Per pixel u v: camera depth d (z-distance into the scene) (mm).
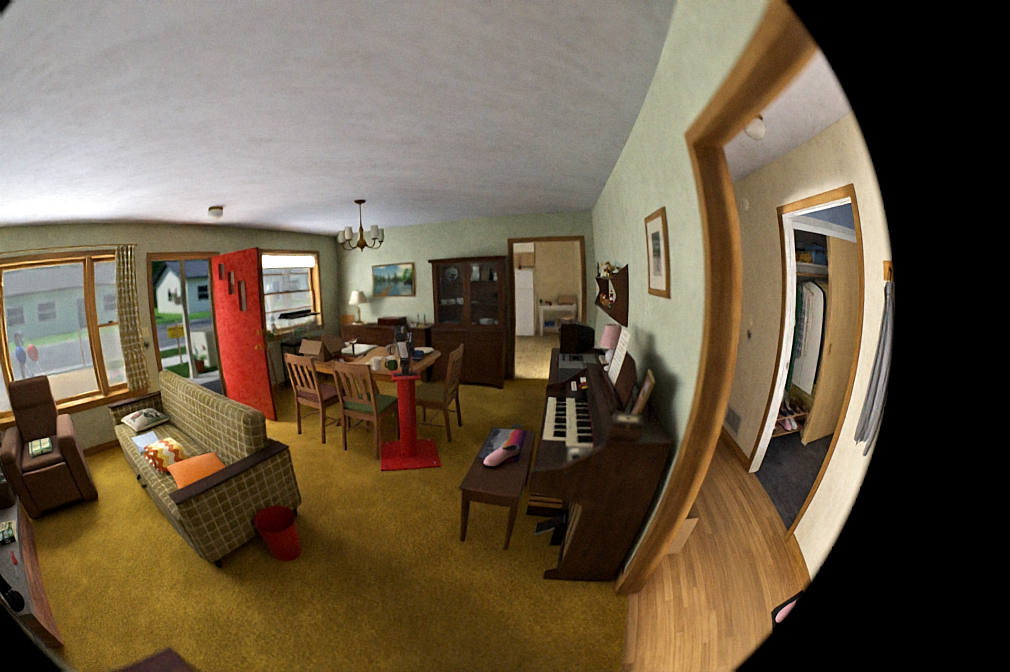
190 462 1488
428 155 2006
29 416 1145
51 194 1098
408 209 3796
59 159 814
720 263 619
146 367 2656
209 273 3680
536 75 971
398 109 1346
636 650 377
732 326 607
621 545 890
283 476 1682
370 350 3673
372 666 663
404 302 5212
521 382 4281
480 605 1001
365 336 5064
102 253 2188
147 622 539
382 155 1975
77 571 552
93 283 2198
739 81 226
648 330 1426
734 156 1042
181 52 615
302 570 1277
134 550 1020
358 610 1017
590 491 983
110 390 2310
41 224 1451
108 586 617
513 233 4244
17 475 647
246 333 3360
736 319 596
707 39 262
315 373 2825
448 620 931
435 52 885
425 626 906
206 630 674
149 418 2040
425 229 4890
